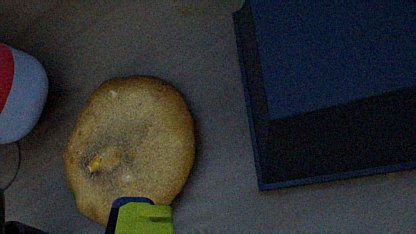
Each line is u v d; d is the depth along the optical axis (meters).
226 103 0.182
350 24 0.118
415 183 0.136
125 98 0.196
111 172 0.189
